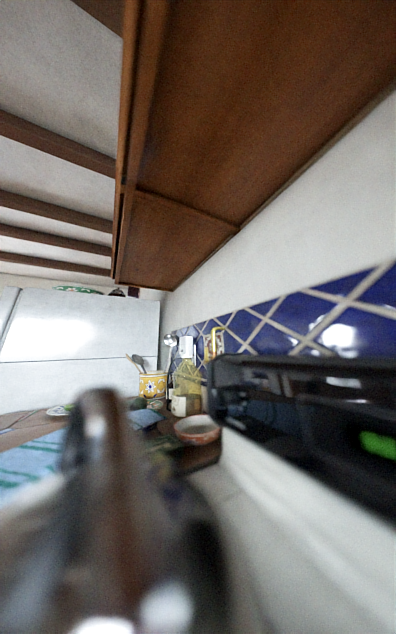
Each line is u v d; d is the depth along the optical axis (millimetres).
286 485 212
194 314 755
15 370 712
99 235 1834
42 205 1390
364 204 264
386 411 132
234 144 320
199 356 641
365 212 262
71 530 77
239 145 322
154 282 950
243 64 231
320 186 330
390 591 132
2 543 81
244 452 278
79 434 173
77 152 995
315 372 184
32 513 94
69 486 94
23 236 1678
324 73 240
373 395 140
